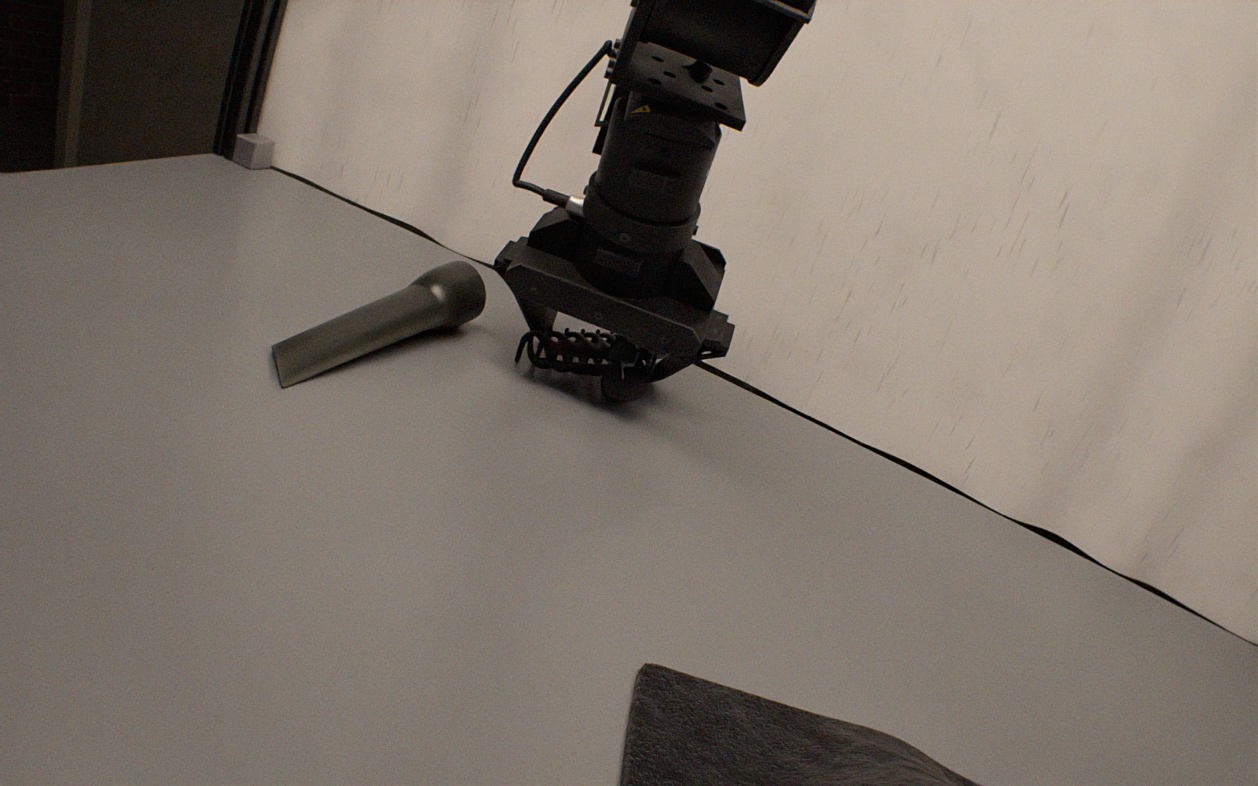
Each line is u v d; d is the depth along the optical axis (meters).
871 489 0.484
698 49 0.320
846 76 0.482
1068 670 0.362
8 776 0.141
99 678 0.173
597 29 0.525
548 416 0.415
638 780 0.217
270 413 0.320
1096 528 0.516
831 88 0.489
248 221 0.507
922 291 0.507
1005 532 0.501
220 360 0.340
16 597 0.180
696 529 0.368
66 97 1.792
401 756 0.198
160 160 0.559
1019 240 0.480
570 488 0.360
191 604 0.212
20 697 0.157
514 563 0.297
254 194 0.562
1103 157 0.439
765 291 0.548
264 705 0.193
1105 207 0.446
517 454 0.370
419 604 0.257
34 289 0.322
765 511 0.408
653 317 0.394
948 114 0.465
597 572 0.311
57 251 0.364
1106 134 0.434
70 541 0.208
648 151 0.352
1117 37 0.414
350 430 0.333
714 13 0.302
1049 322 0.483
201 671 0.192
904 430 0.545
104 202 0.445
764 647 0.304
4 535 0.196
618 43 0.365
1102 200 0.446
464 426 0.374
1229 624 0.489
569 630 0.274
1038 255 0.477
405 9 0.561
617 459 0.401
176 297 0.374
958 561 0.435
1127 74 0.417
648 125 0.337
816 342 0.543
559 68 0.541
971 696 0.316
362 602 0.246
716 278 0.427
